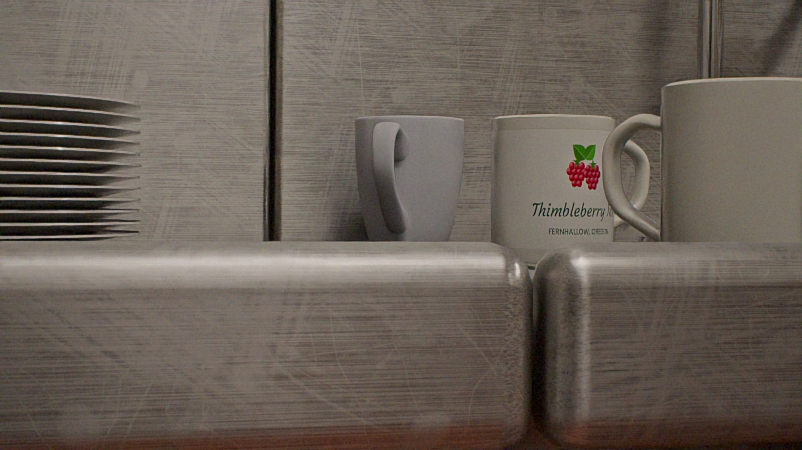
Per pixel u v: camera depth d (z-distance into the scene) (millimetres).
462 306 423
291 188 1061
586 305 434
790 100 560
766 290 450
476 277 425
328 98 1067
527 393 434
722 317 446
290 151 1060
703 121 571
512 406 429
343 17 1068
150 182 1034
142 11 1028
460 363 423
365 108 1075
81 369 394
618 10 1127
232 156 1049
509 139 826
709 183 570
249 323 406
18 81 1007
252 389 407
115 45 1024
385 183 920
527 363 434
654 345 440
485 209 1102
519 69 1107
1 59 1003
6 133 741
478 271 425
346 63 1070
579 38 1119
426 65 1086
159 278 400
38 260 394
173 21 1035
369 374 416
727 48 1153
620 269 438
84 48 1018
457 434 425
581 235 817
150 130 1032
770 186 561
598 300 434
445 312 421
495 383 426
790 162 561
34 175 754
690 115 577
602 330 435
